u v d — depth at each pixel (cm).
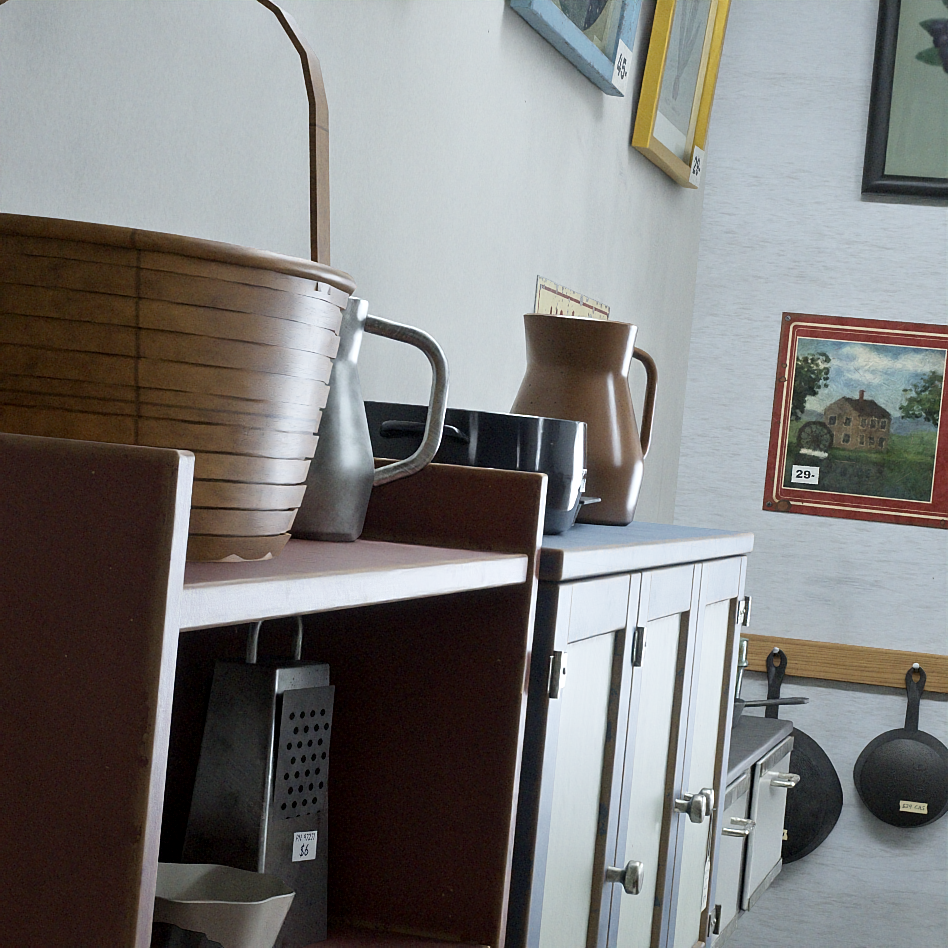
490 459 186.3
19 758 97.6
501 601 164.0
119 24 167.2
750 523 424.9
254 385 116.5
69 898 96.9
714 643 254.6
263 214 200.1
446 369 160.1
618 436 240.6
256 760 153.6
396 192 237.9
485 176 272.3
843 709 419.9
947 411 415.5
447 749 164.9
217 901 136.9
